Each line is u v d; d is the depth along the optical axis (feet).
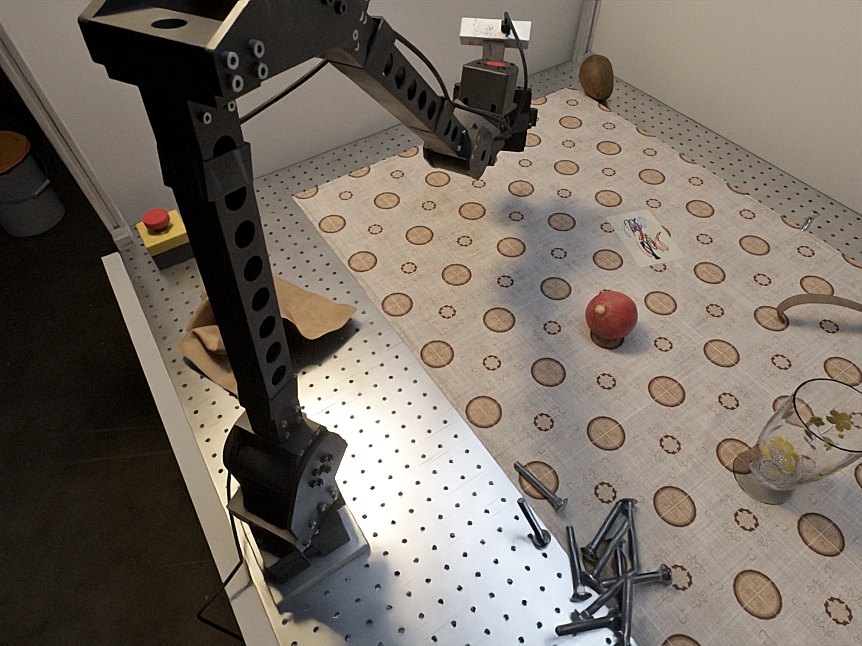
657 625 1.846
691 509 2.086
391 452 2.265
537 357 2.542
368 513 2.108
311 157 3.572
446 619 1.874
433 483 2.177
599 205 3.208
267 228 3.152
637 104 3.891
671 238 3.020
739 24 3.209
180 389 2.480
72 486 4.673
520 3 3.683
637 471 2.186
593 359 2.528
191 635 3.947
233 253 1.066
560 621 1.863
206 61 0.776
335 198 3.302
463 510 2.107
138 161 2.971
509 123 2.495
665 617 1.860
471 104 2.245
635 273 2.861
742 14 3.170
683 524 2.052
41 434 4.990
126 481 4.690
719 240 3.001
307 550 1.821
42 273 6.286
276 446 1.535
